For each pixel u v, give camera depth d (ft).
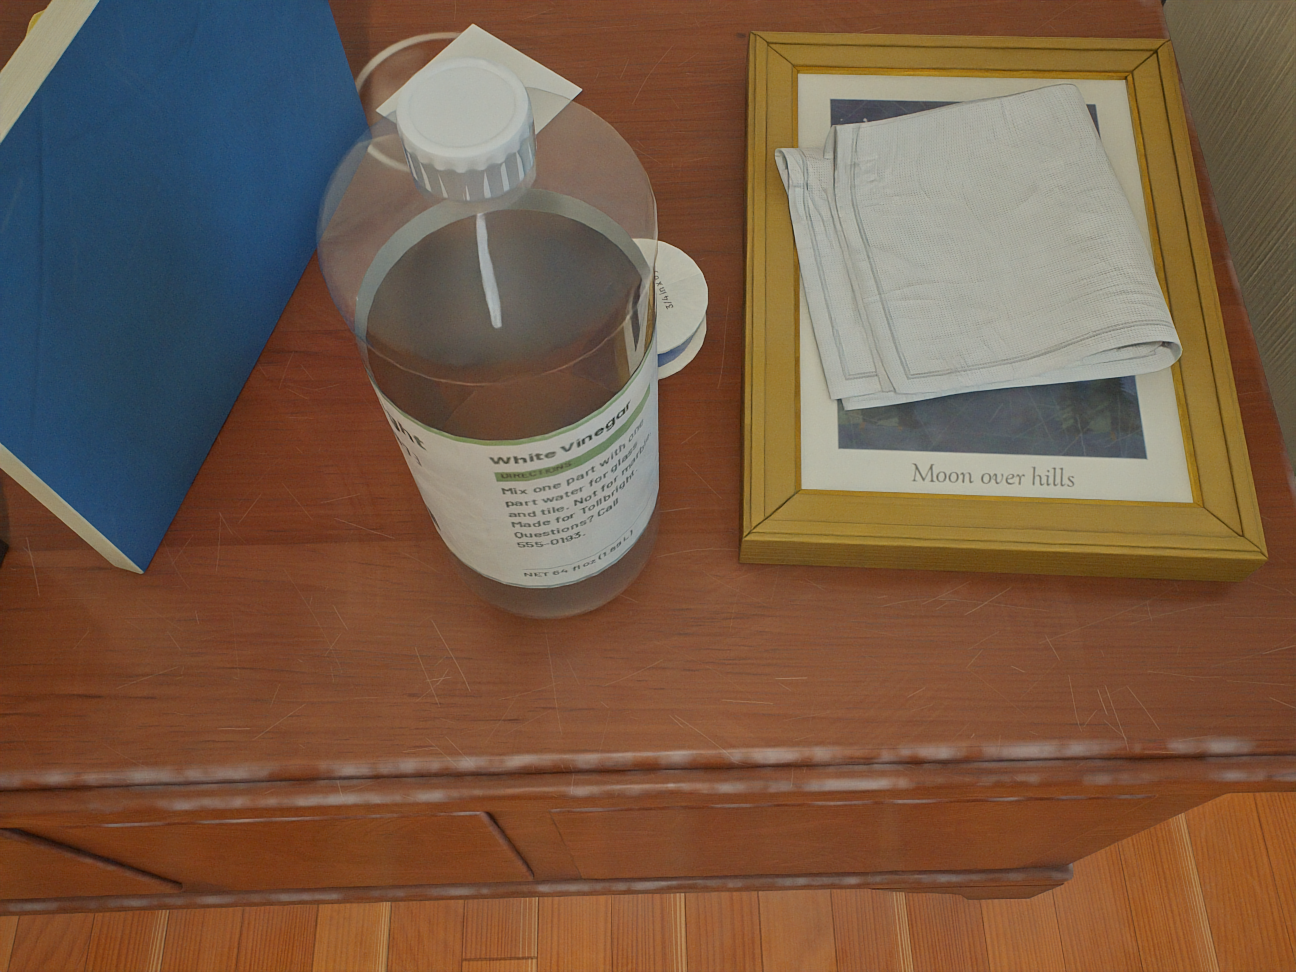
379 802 1.546
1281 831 3.080
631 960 2.960
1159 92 1.895
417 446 1.212
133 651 1.608
